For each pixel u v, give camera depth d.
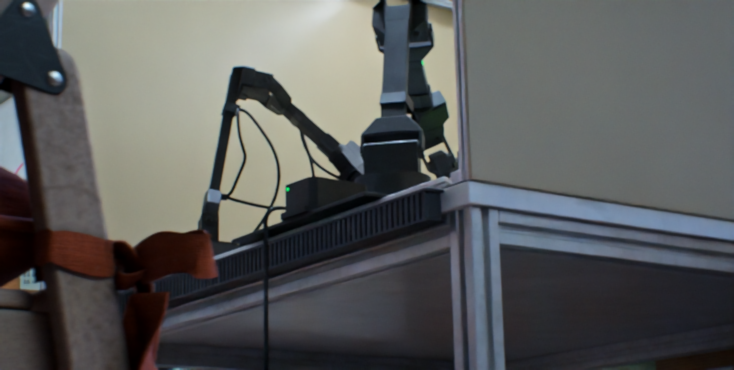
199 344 3.087
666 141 2.051
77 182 0.820
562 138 1.929
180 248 0.795
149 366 0.810
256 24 3.447
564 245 1.910
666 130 2.056
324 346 3.170
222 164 2.777
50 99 0.821
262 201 3.348
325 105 3.516
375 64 3.637
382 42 2.489
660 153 2.037
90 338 0.804
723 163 2.114
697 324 2.965
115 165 3.143
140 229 3.145
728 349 3.010
